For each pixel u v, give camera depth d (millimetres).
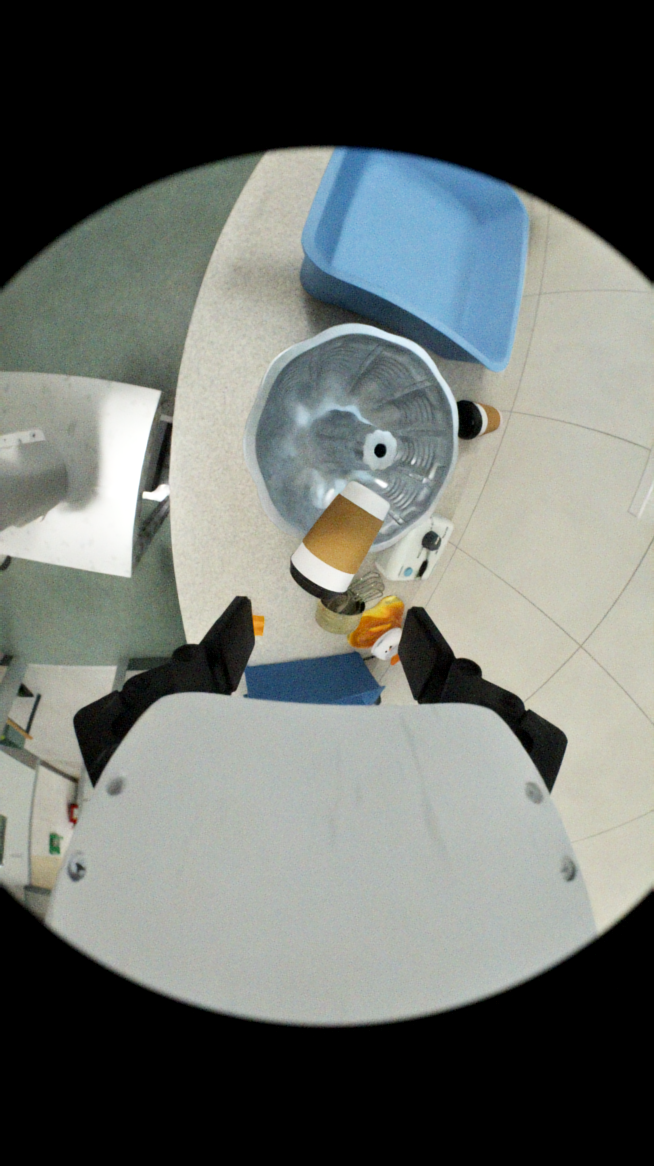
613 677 178
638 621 155
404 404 244
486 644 389
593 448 186
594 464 192
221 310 139
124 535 372
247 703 51
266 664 512
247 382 205
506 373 274
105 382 204
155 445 599
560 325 142
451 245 104
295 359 145
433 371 175
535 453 275
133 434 281
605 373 124
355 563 213
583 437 195
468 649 426
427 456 279
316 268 94
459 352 197
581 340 128
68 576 858
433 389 200
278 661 520
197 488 259
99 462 277
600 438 172
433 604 514
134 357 496
